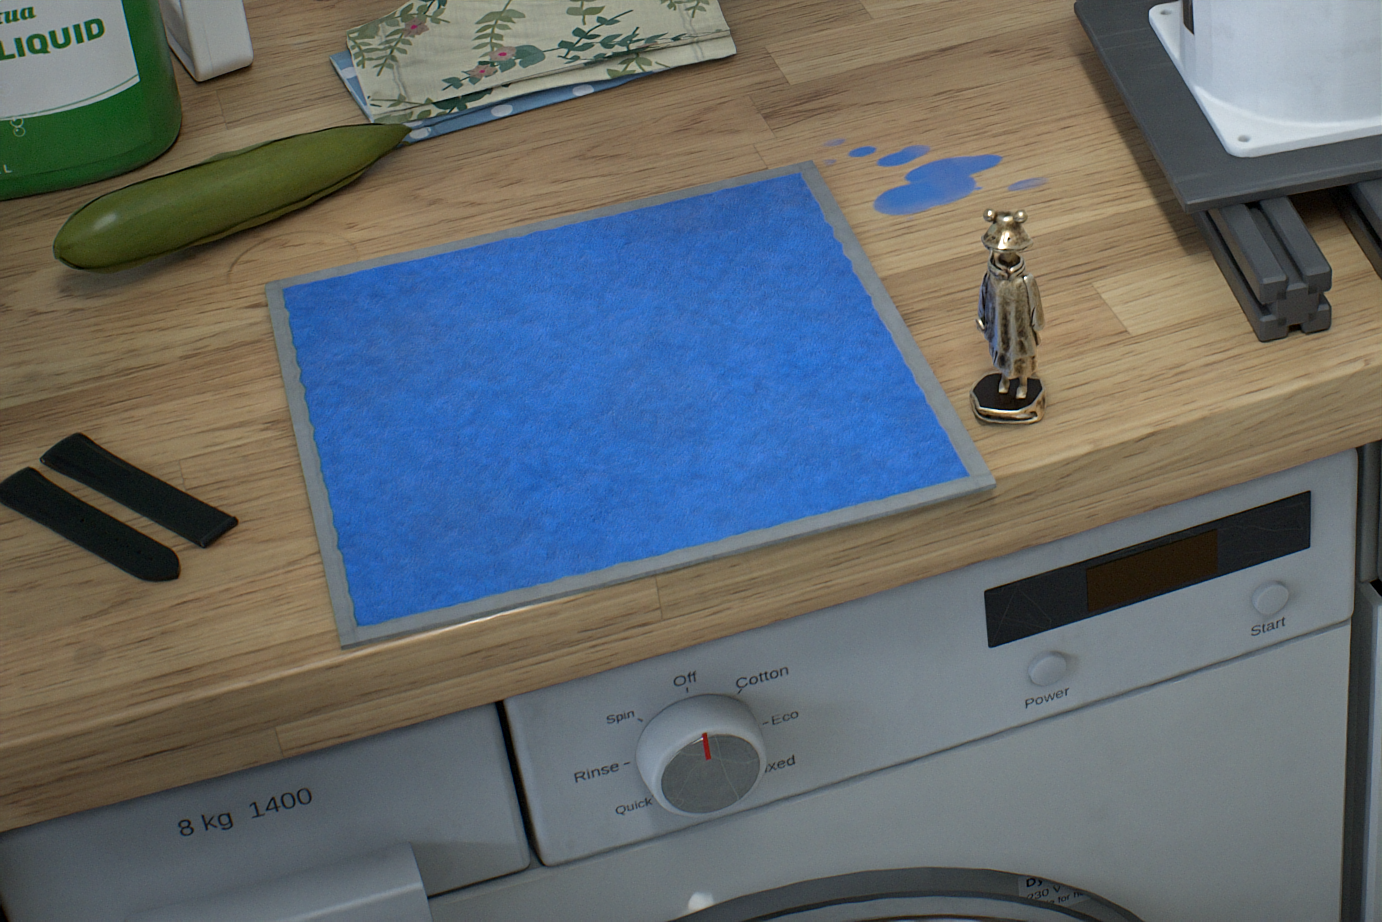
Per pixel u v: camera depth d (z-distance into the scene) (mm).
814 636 1088
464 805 1063
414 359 1094
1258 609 1169
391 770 1041
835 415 1047
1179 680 1183
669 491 1012
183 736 931
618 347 1094
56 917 1015
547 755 1066
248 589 976
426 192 1210
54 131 1210
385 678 952
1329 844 1274
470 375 1083
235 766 946
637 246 1158
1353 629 1248
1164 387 1054
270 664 939
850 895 1183
